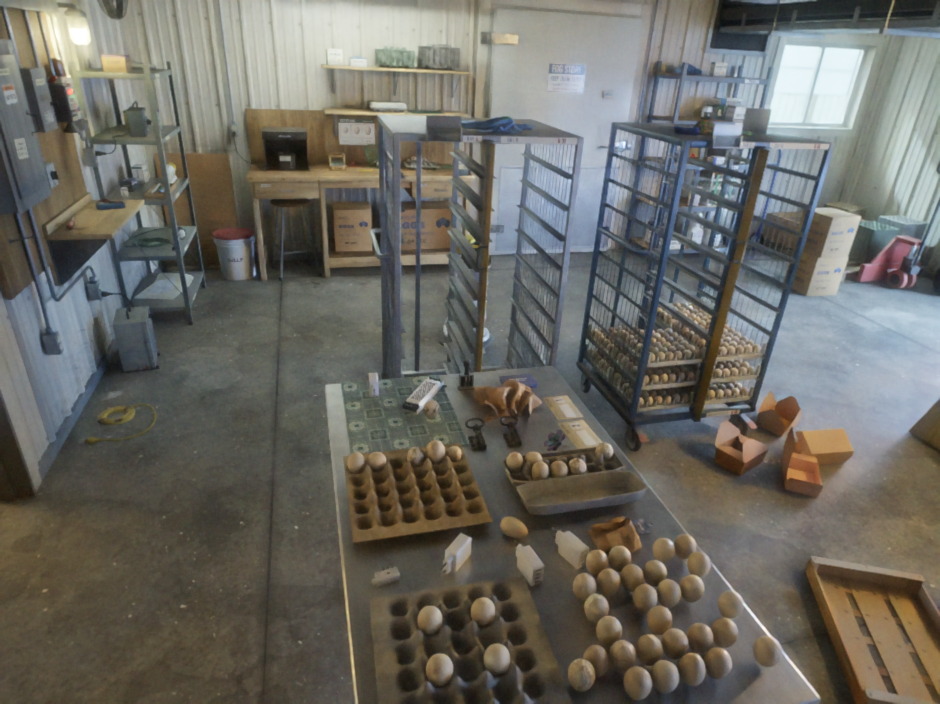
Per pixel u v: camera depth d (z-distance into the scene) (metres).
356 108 5.136
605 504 1.365
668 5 5.416
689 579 1.138
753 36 5.758
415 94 5.209
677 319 3.105
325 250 5.024
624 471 1.462
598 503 1.356
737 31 5.417
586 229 6.060
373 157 5.320
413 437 1.610
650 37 5.512
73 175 3.250
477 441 1.591
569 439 1.640
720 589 1.196
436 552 1.247
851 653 2.071
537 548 1.271
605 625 1.038
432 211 5.231
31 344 2.699
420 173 2.862
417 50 5.045
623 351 3.211
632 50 5.391
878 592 2.321
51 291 2.837
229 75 4.790
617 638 1.035
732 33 5.769
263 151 5.070
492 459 1.542
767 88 5.494
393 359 2.889
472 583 1.179
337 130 5.146
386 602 1.099
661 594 1.123
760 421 3.343
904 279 5.535
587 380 3.532
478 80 5.261
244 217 5.293
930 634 2.158
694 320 3.317
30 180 2.491
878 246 5.797
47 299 2.900
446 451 1.522
